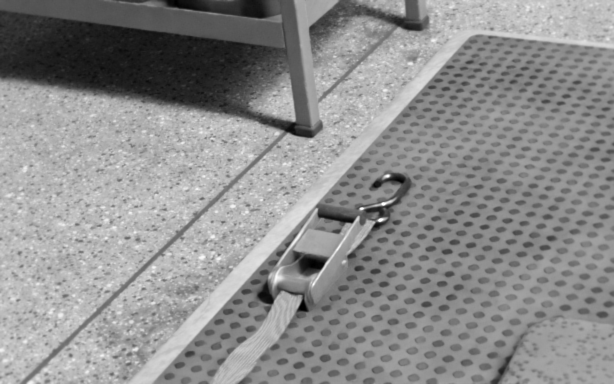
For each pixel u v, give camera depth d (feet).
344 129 5.720
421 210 5.112
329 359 4.492
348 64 6.165
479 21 6.349
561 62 5.874
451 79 5.867
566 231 4.904
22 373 4.682
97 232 5.316
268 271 4.916
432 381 4.350
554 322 4.300
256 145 5.698
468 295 4.676
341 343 4.550
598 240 4.840
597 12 6.285
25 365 4.715
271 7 5.643
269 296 4.798
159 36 6.602
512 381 4.110
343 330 4.602
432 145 5.464
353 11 6.579
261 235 5.173
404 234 5.002
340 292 4.770
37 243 5.303
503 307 4.604
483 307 4.616
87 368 4.663
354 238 4.852
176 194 5.468
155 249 5.180
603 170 5.185
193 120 5.923
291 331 4.630
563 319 4.306
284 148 5.654
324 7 5.762
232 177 5.522
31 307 4.977
